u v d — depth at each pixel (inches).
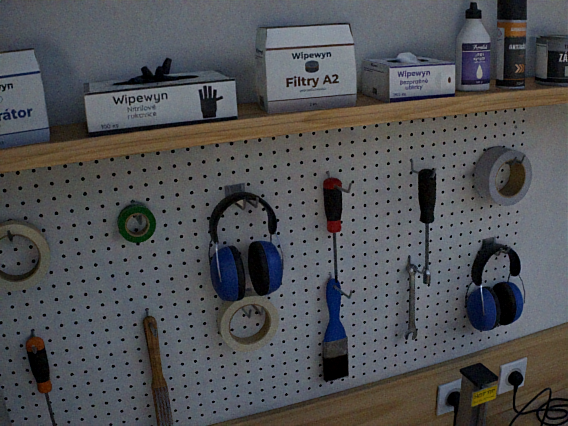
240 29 41.74
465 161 50.09
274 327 46.43
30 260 40.20
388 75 39.87
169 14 39.84
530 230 56.12
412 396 55.49
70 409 44.18
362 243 48.81
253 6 41.59
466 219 51.80
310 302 48.69
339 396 52.56
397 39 45.98
